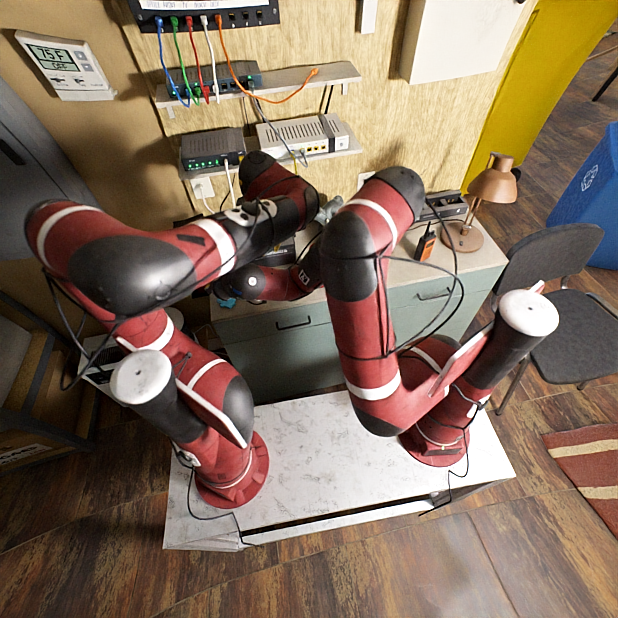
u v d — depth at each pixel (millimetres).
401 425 687
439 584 1477
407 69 1052
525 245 1521
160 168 1203
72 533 1635
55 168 1037
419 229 1460
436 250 1384
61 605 1523
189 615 1456
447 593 1464
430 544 1548
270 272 845
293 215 633
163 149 1155
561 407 1891
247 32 949
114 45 936
